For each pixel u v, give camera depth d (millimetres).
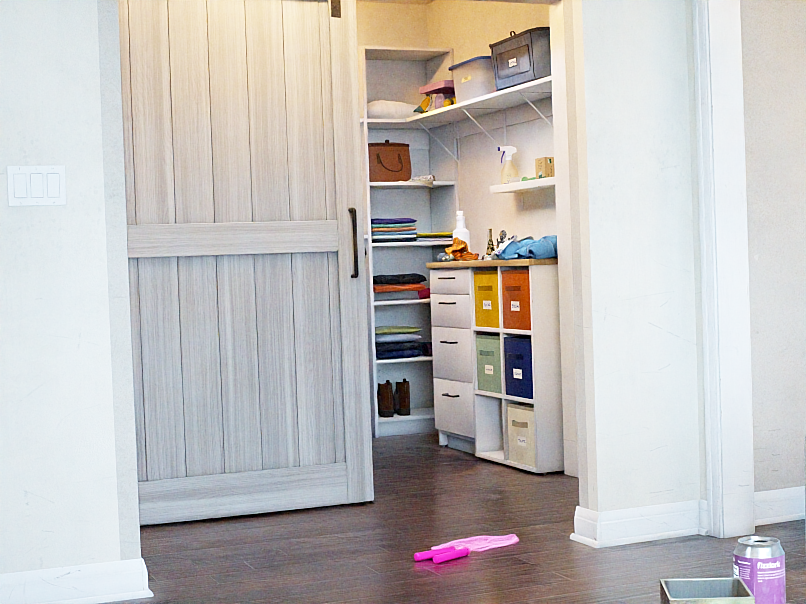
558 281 5740
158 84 4865
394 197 7574
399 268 7593
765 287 4528
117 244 3792
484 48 6964
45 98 3707
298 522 4866
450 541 4441
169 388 4899
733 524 4334
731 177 4310
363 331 5175
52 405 3728
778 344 4553
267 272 5038
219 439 4975
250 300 5014
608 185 4280
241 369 5004
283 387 5070
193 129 4919
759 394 4525
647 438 4352
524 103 6538
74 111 3739
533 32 5812
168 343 4895
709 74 4277
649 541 4320
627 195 4308
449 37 7360
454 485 5554
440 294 6580
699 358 4407
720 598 1535
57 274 3728
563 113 5610
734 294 4321
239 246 4977
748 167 4493
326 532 4665
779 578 1690
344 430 5158
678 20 4376
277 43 5039
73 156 3740
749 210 4497
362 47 7106
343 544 4454
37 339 3709
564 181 5629
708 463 4358
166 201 4884
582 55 4245
